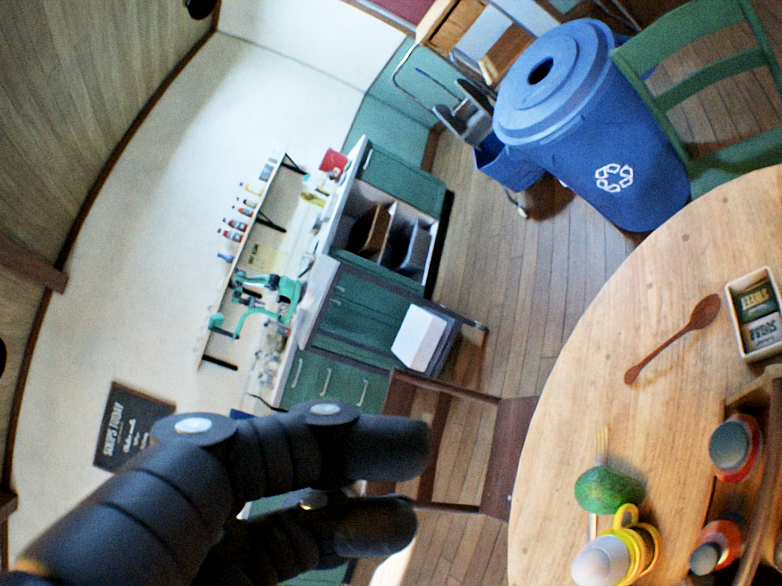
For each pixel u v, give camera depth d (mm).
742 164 466
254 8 2448
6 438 1602
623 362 462
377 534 81
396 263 3033
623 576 236
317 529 82
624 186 959
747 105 670
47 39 891
